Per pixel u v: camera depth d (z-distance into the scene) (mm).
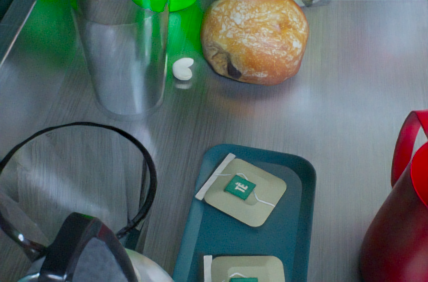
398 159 432
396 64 562
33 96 464
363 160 484
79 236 171
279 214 444
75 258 168
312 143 495
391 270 370
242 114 513
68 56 536
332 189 464
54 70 504
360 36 587
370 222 446
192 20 595
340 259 424
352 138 500
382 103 528
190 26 588
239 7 514
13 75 420
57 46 504
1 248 421
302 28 527
